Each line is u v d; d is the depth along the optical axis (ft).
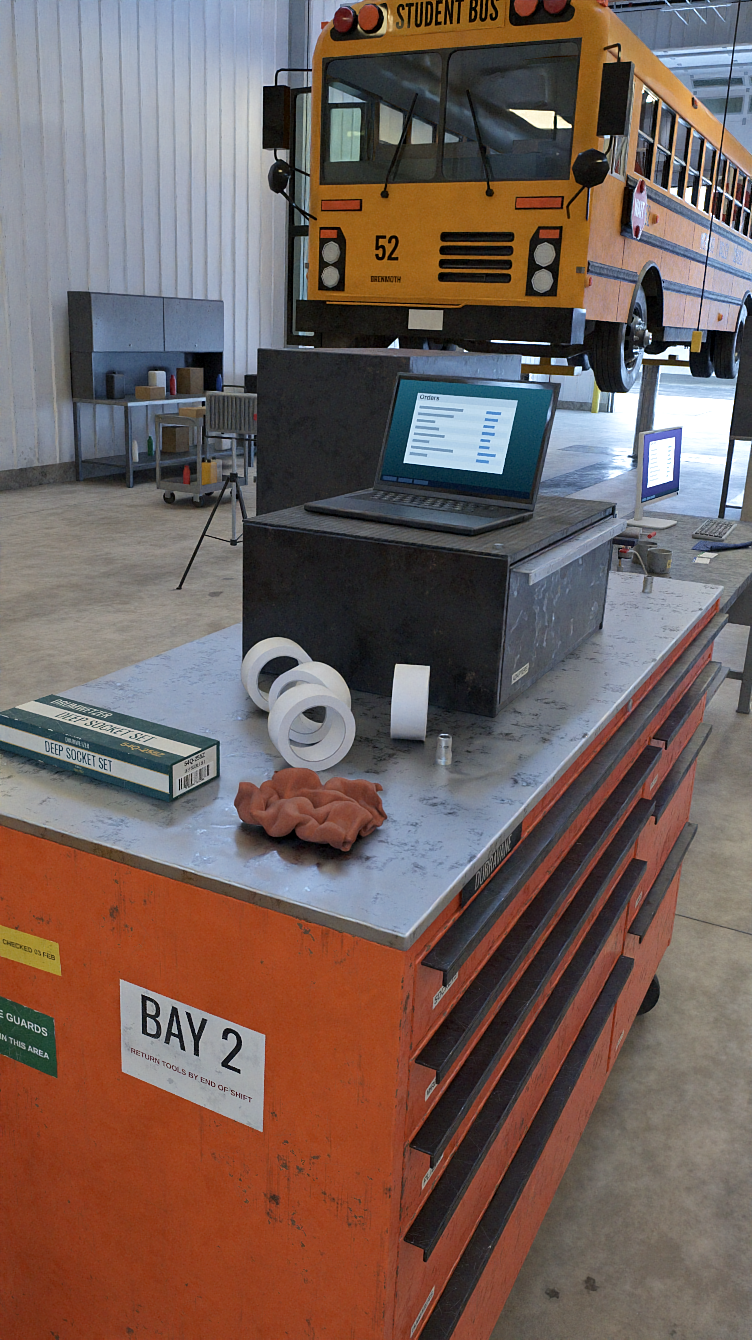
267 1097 3.923
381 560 5.438
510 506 6.149
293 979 3.718
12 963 4.392
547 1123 5.624
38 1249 4.828
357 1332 4.025
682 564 13.328
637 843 7.052
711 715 17.087
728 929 10.904
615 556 13.645
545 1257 6.949
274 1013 3.800
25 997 4.410
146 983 4.060
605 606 7.698
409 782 4.588
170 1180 4.290
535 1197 6.057
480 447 6.270
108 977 4.148
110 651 19.088
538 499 6.866
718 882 11.840
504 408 6.209
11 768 4.566
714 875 11.991
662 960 10.315
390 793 4.473
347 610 5.605
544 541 5.651
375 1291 3.926
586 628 6.712
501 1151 5.136
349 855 3.936
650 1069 8.773
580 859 5.219
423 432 6.470
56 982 4.297
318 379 9.811
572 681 6.009
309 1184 3.939
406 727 4.910
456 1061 4.205
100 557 26.435
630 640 6.864
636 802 6.747
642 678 6.156
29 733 4.635
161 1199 4.346
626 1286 6.762
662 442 15.658
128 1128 4.326
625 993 7.675
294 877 3.765
